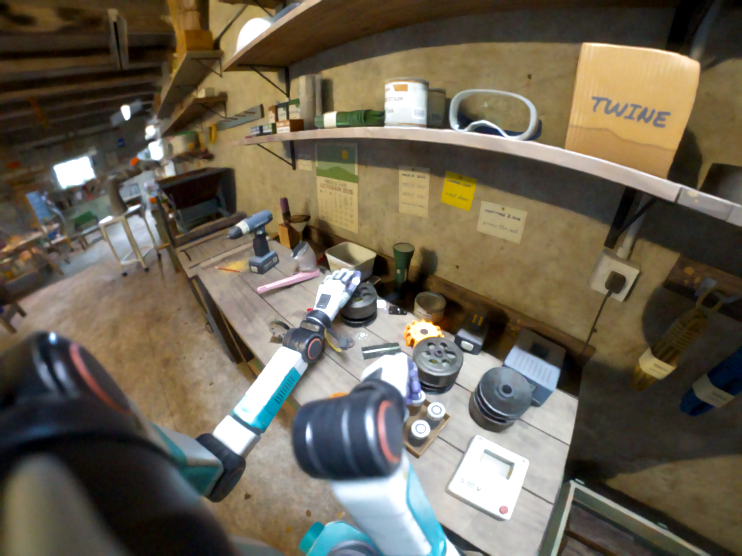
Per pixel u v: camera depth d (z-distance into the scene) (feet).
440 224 2.259
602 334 1.541
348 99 2.246
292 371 1.547
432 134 1.140
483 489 0.995
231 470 0.960
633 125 0.582
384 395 0.592
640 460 1.473
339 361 1.910
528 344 1.679
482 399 1.370
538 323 1.899
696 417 1.029
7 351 0.190
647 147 0.581
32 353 0.205
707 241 0.797
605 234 1.298
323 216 3.411
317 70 2.290
